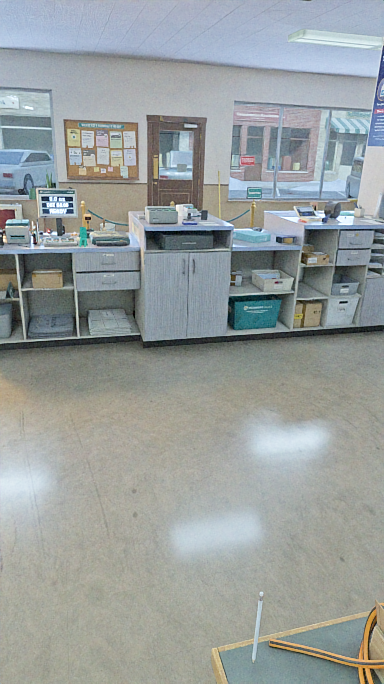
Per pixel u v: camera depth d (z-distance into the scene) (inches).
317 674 36.14
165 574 81.91
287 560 85.57
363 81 369.99
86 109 328.34
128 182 353.18
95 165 342.48
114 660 68.05
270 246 166.10
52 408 131.03
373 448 118.65
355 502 100.26
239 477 106.52
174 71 333.57
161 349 170.96
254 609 76.30
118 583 79.92
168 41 263.50
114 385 144.58
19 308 180.32
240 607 76.55
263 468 109.78
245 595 78.62
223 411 132.66
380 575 83.24
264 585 80.54
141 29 237.76
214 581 80.93
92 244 162.63
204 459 112.16
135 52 299.64
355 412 134.61
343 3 183.24
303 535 91.22
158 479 104.94
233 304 176.90
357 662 36.15
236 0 184.45
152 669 67.07
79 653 68.81
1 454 111.29
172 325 167.81
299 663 36.87
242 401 138.21
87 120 330.16
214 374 153.82
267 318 181.65
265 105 364.69
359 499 101.16
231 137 360.15
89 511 95.18
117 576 81.20
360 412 134.70
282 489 103.28
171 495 100.32
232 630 72.87
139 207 361.93
